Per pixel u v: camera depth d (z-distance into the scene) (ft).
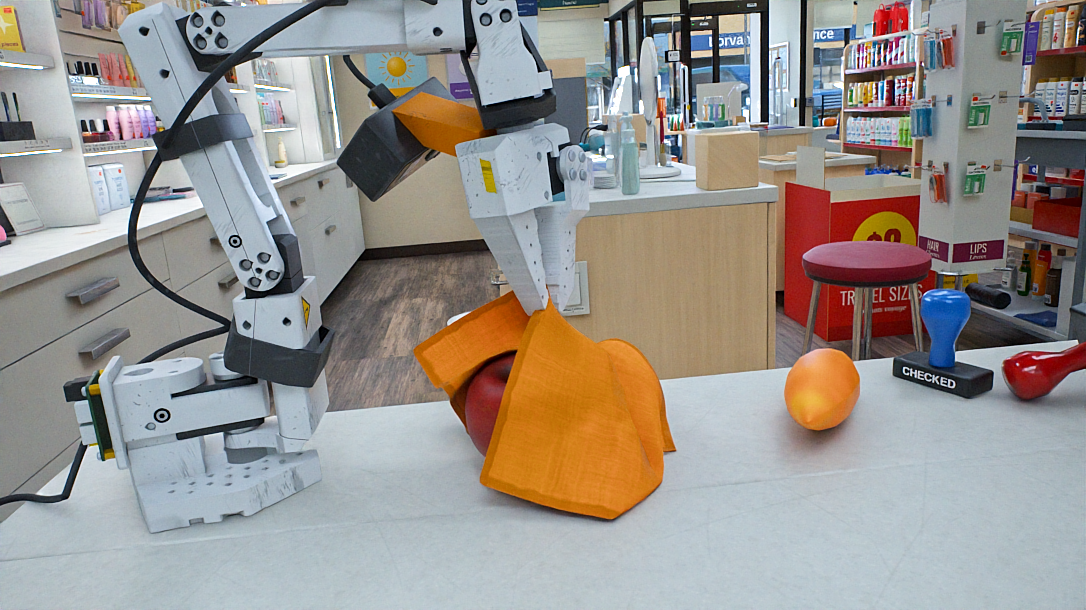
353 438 1.612
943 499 1.209
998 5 8.306
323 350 1.354
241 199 1.249
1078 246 8.568
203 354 8.529
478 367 1.371
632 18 40.063
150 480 1.353
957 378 1.589
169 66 1.192
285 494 1.370
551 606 1.020
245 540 1.241
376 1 1.203
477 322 1.446
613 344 1.574
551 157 1.343
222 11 1.179
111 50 9.821
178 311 7.952
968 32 8.350
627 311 5.385
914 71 21.360
